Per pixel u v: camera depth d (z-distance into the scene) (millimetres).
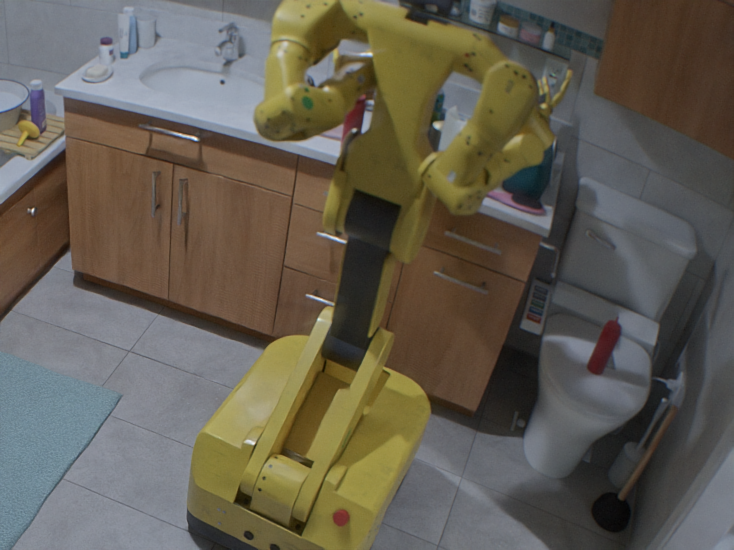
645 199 2342
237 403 2353
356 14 1573
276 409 2227
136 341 3069
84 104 2590
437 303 2495
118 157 2687
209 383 2935
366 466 2212
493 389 2917
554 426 2457
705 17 1642
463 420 2825
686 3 1648
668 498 2216
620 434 2787
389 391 2379
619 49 1886
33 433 2797
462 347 2560
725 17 1605
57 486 2672
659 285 2337
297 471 2206
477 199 1707
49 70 3162
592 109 2234
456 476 2676
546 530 2540
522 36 2110
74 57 3065
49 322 3139
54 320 3146
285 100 1557
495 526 2553
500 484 2654
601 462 2708
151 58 2686
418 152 1701
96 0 2829
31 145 2892
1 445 2770
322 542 2216
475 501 2614
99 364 2999
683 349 2516
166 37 2800
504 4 2140
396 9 1543
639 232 2246
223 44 2562
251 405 2348
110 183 2783
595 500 2580
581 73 2166
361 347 2167
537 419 2586
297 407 2284
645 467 2598
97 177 2789
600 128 2264
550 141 1776
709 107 1832
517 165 1759
